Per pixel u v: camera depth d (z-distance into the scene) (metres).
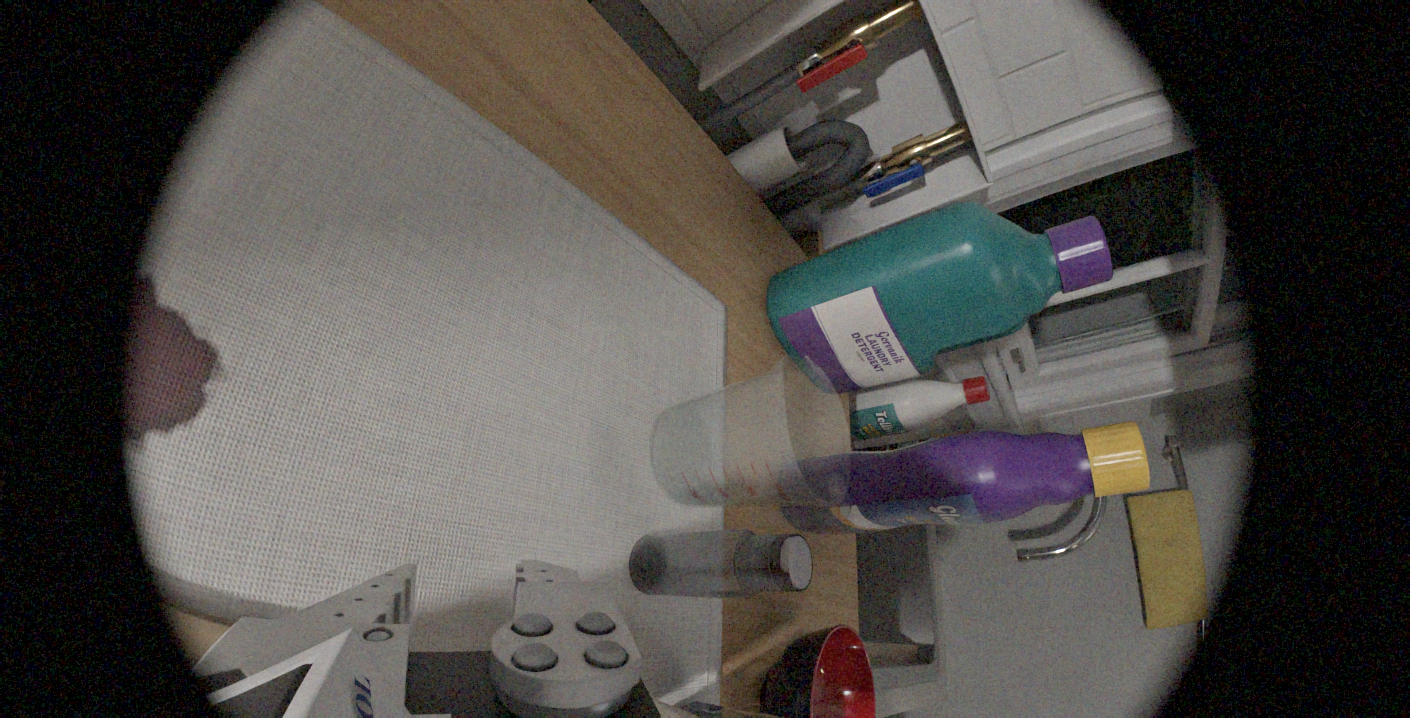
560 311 0.279
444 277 0.227
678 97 0.529
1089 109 0.462
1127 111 0.449
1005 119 0.494
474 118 0.258
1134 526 0.960
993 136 0.515
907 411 0.668
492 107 0.270
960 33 0.422
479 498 0.218
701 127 0.504
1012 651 1.085
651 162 0.386
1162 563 0.895
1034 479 0.318
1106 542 1.046
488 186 0.257
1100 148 0.493
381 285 0.202
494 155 0.264
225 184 0.158
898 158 0.506
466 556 0.207
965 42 0.429
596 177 0.329
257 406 0.158
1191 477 0.970
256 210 0.167
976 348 0.833
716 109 0.538
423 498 0.198
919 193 0.544
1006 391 0.951
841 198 0.617
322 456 0.172
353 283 0.193
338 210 0.193
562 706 0.060
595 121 0.341
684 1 0.428
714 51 0.446
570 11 0.346
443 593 0.196
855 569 0.526
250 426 0.155
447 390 0.217
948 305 0.405
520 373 0.249
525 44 0.301
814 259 0.472
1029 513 1.182
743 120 0.539
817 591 0.448
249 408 0.155
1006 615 1.125
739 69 0.480
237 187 0.162
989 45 0.427
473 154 0.253
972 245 0.370
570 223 0.300
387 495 0.187
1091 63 0.416
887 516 0.382
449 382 0.219
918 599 1.172
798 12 0.379
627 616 0.269
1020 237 0.381
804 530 0.433
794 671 0.319
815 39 0.444
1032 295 0.390
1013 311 0.402
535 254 0.273
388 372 0.198
